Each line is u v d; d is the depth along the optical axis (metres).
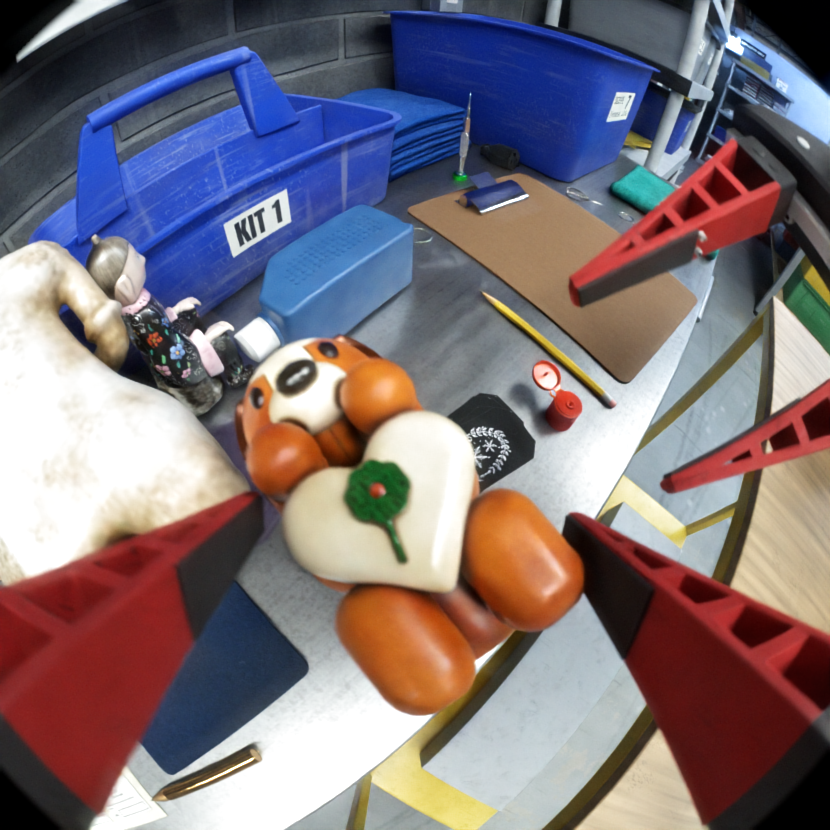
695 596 0.055
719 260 1.993
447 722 0.763
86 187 0.228
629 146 0.933
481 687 0.808
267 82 0.297
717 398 1.420
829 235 0.057
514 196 0.441
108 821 0.106
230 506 0.085
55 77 0.160
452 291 0.363
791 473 0.289
